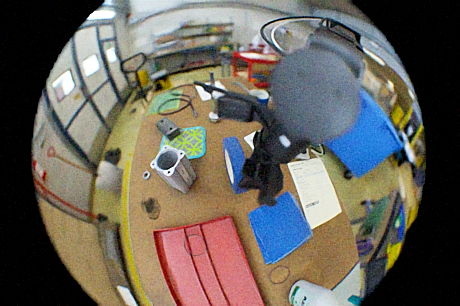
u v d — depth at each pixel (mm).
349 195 1069
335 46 52
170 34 2382
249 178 147
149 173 332
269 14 2279
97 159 1306
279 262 203
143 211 270
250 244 236
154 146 400
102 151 1475
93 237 576
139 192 301
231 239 241
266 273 189
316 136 62
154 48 2564
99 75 1137
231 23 2507
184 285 164
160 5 1180
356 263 126
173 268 189
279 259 200
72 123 677
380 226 205
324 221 246
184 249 222
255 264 206
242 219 271
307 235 228
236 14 2274
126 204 1056
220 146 396
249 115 135
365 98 518
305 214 266
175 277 175
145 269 174
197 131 432
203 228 255
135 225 243
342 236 206
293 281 163
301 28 2715
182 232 241
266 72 1670
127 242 802
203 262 207
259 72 1743
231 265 204
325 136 58
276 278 177
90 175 1064
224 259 213
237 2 1690
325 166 1342
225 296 152
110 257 562
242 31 2934
